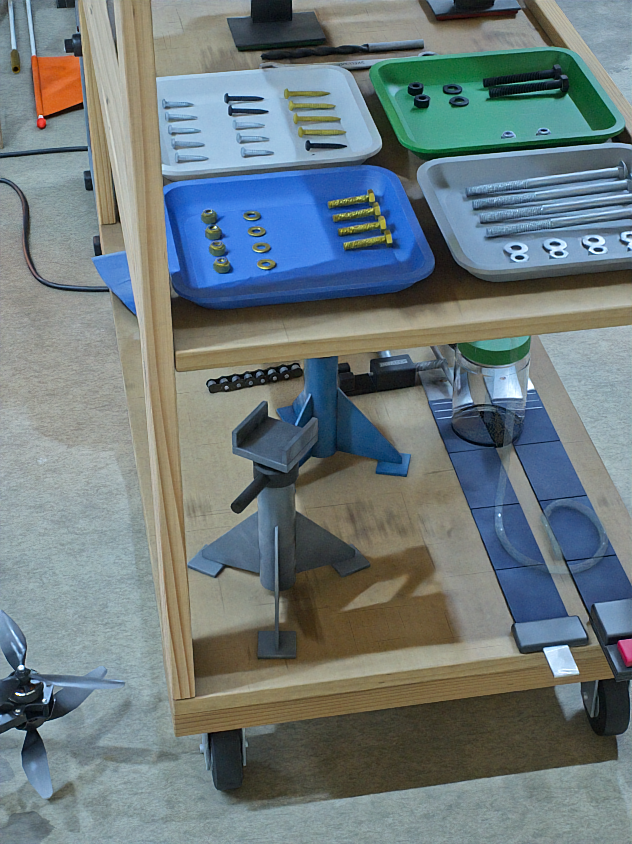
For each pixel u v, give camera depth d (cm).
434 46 154.0
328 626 141.6
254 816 145.6
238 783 144.9
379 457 158.6
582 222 126.6
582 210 129.4
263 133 139.6
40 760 143.6
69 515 177.8
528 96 145.1
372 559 148.4
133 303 178.0
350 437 157.7
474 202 129.0
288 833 144.1
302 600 144.2
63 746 152.0
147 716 154.9
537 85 144.8
